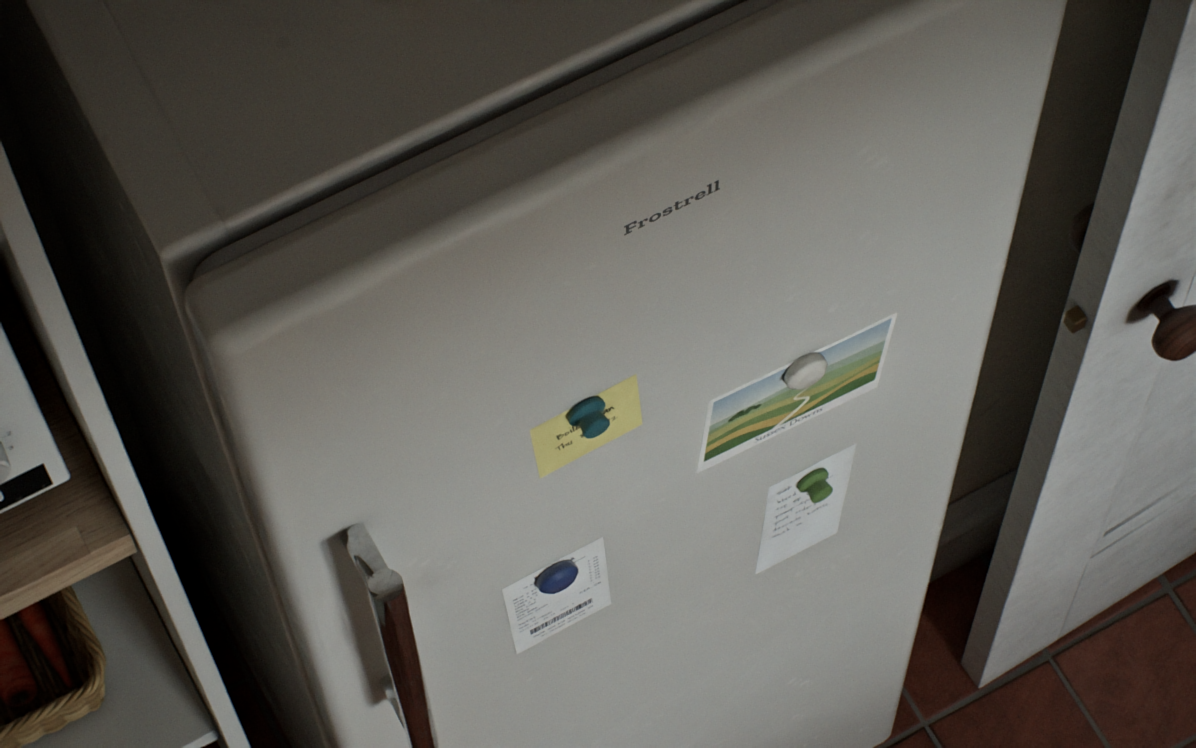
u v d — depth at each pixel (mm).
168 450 2271
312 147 1432
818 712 2503
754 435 1849
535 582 1866
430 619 1827
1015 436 2672
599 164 1433
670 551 1953
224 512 1919
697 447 1816
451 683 1948
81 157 1627
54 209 2228
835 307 1741
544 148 1433
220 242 1421
